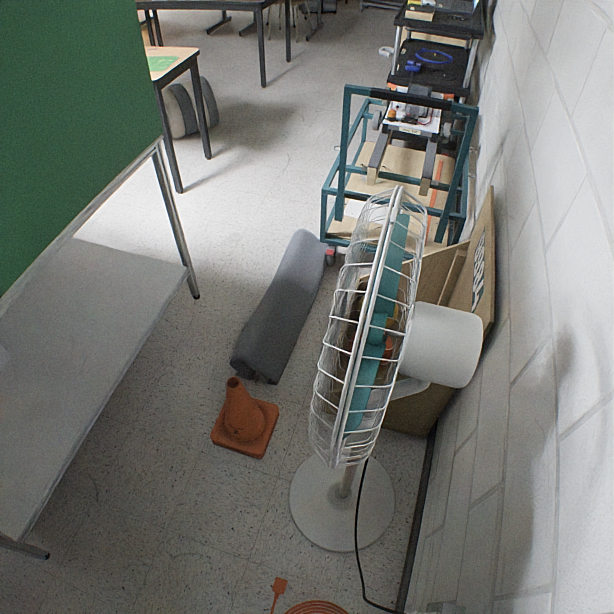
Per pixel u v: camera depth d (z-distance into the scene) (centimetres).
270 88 352.4
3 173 82.3
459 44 294.3
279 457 153.3
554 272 71.8
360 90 138.7
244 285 206.6
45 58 82.9
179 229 167.4
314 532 134.1
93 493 141.9
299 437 158.4
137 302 170.1
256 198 250.3
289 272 193.0
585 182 64.2
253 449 149.8
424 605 93.8
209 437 157.7
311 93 345.6
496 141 156.9
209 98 285.5
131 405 165.3
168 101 274.4
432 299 184.6
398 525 137.5
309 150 285.2
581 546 40.5
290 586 125.0
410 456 153.4
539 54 107.1
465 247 158.0
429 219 209.7
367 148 252.2
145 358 179.6
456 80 242.0
